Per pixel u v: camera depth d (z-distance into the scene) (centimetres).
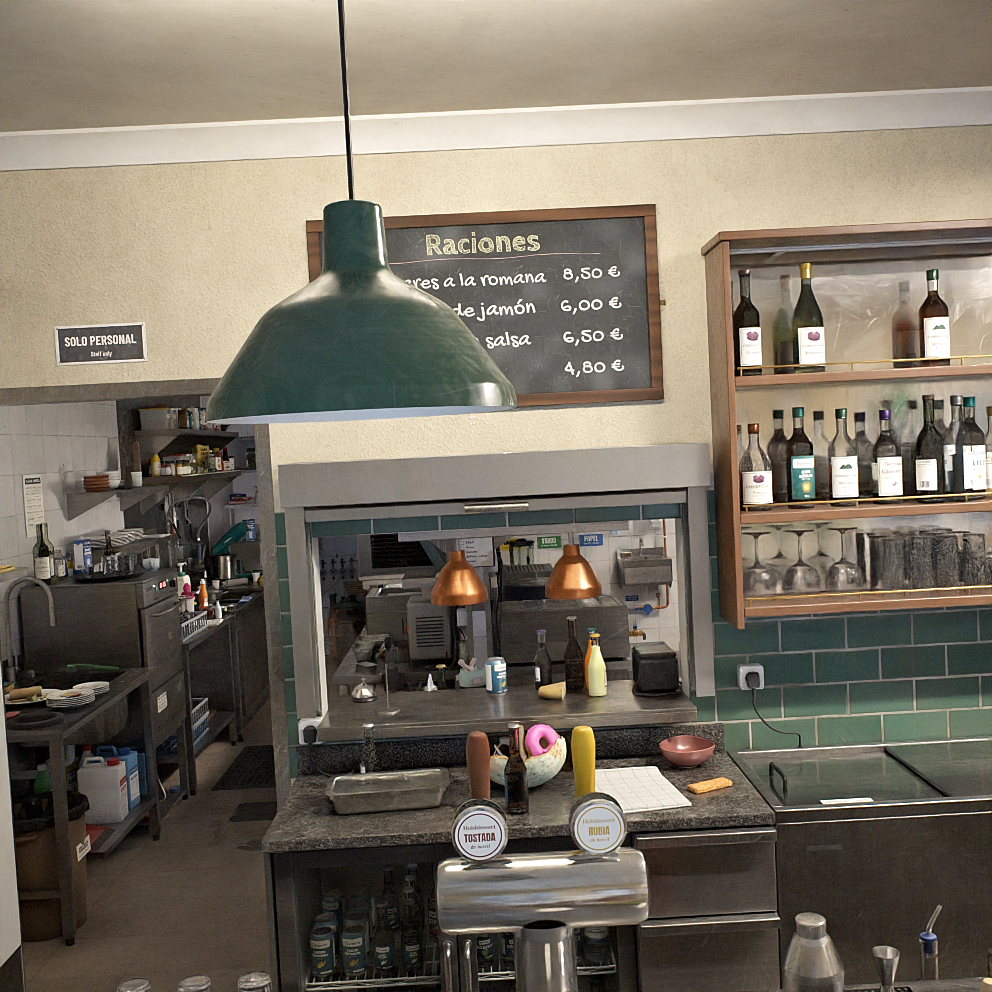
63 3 225.1
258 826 546.8
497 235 318.5
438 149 317.1
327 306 95.9
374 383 91.2
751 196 320.6
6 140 310.0
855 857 273.2
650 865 271.2
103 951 415.0
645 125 316.3
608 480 308.6
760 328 309.9
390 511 313.8
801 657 327.4
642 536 929.2
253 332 100.1
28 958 412.4
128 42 247.6
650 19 249.8
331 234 102.4
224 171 317.6
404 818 280.4
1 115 294.0
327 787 288.0
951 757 309.3
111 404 690.0
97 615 534.0
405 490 307.8
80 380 319.7
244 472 971.2
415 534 330.0
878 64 289.0
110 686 491.4
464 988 274.9
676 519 333.4
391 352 93.4
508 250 318.8
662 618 932.8
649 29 255.9
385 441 322.2
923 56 284.5
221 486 912.6
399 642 549.1
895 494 309.8
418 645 489.2
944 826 273.3
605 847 137.1
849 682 328.1
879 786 292.4
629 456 308.4
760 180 320.5
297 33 247.4
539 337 320.1
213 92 284.3
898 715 328.7
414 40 255.3
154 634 547.7
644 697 329.6
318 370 92.0
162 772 650.8
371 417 120.2
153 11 231.3
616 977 287.2
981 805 273.2
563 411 322.7
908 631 327.6
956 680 328.6
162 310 319.2
